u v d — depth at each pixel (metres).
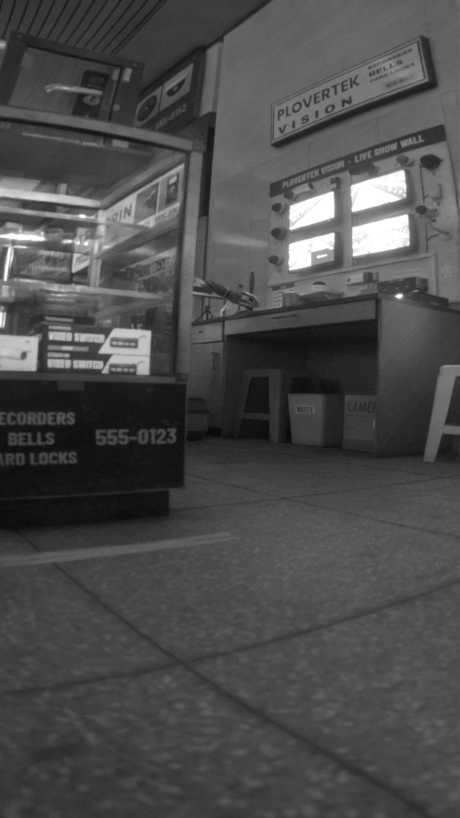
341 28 2.953
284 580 0.689
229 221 4.017
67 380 0.914
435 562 0.760
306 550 0.836
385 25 2.644
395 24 2.581
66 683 0.382
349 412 2.462
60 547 0.799
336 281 3.117
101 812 0.225
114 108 1.150
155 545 0.841
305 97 3.211
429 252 2.593
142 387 0.991
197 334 3.173
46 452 0.898
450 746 0.288
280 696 0.381
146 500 1.038
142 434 0.995
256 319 2.738
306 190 3.171
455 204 2.442
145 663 0.435
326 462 1.975
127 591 0.627
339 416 2.553
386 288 2.710
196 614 0.564
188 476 1.576
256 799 0.241
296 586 0.666
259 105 3.728
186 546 0.845
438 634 0.499
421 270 2.639
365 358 2.906
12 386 0.861
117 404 0.966
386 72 2.622
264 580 0.689
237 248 3.928
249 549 0.838
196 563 0.756
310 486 1.449
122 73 1.145
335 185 3.047
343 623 0.541
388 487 1.441
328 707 0.360
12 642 0.451
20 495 0.874
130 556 0.776
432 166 2.487
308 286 3.305
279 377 2.748
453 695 0.365
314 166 3.265
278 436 2.723
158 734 0.314
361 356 2.929
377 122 2.810
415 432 2.276
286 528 0.981
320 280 3.221
